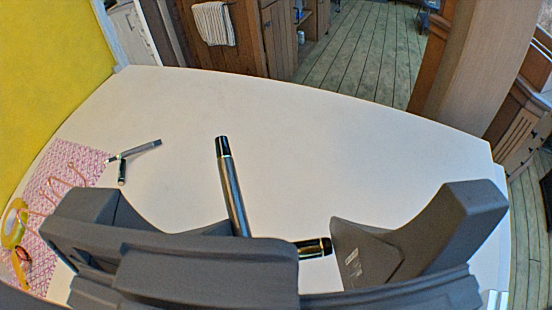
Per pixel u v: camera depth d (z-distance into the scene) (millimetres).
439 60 677
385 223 273
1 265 189
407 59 2013
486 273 202
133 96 515
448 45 394
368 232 89
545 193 896
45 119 445
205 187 329
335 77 1832
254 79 489
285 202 305
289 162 345
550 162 1084
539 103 327
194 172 347
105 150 401
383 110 400
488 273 201
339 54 2084
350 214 286
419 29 2586
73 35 442
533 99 337
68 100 509
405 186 302
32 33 298
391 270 66
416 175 311
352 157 341
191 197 320
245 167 345
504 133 488
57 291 213
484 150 324
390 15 2919
